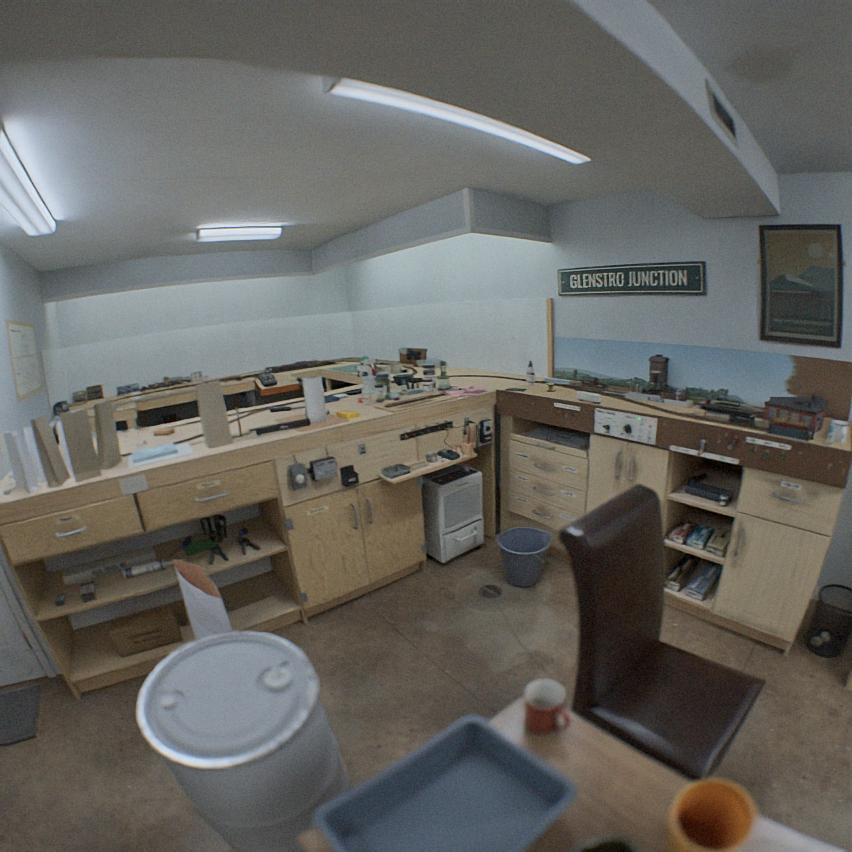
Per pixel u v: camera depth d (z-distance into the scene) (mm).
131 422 3072
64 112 803
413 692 1670
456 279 3722
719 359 2093
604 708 1025
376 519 2309
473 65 695
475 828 537
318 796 809
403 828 544
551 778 570
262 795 699
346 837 523
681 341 2270
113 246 2532
